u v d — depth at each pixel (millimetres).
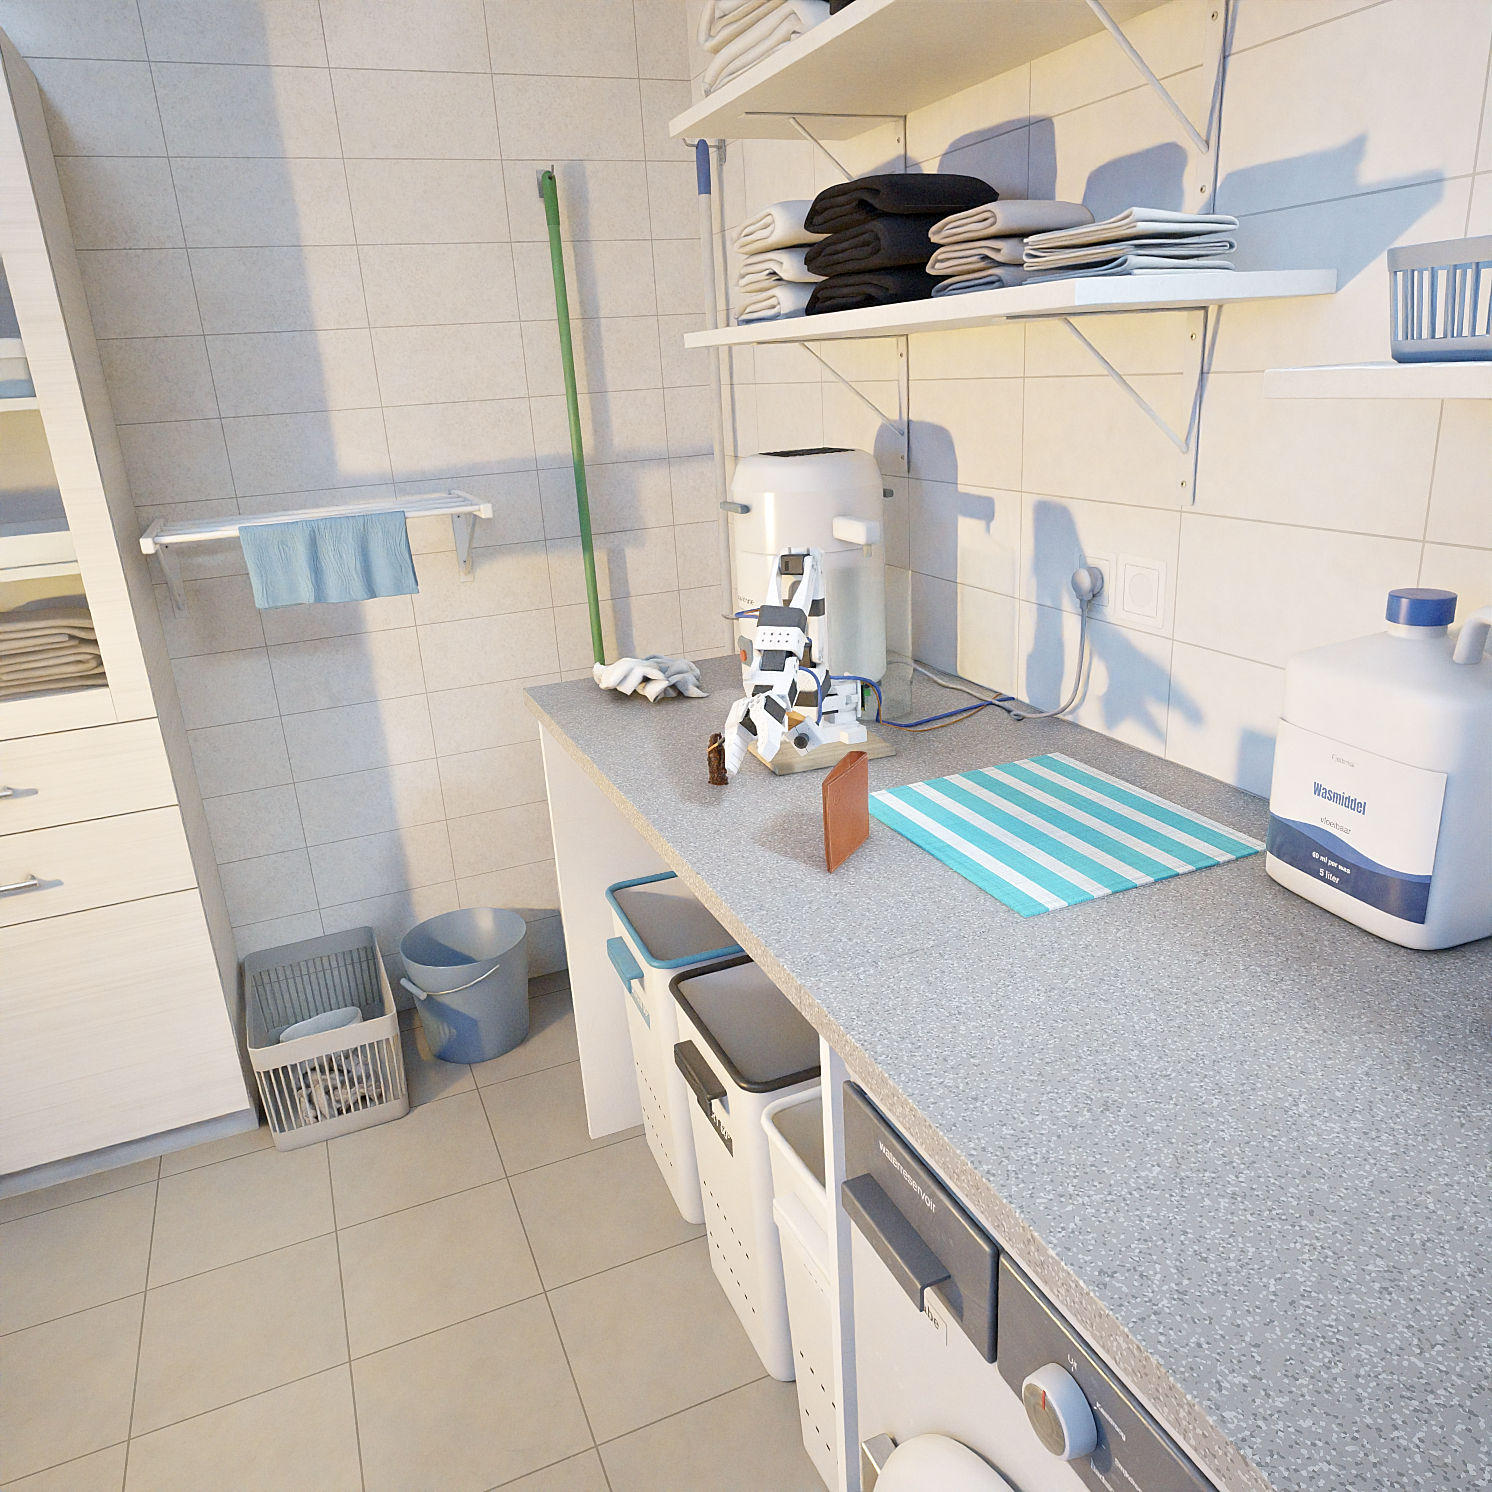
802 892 1086
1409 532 1026
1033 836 1172
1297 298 1090
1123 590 1388
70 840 1901
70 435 1742
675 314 2433
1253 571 1199
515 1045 2453
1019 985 905
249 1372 1682
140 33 1942
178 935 2013
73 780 1877
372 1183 2065
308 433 2217
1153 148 1222
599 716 1685
